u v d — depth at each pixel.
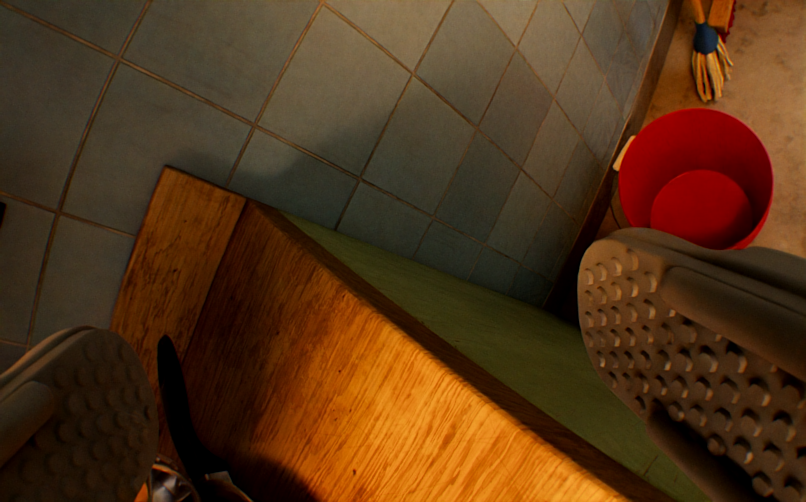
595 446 0.167
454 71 0.531
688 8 0.967
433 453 0.179
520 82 0.625
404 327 0.224
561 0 0.621
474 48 0.539
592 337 0.069
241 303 0.344
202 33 0.325
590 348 0.070
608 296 0.062
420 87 0.506
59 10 0.236
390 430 0.200
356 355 0.232
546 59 0.647
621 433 0.201
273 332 0.296
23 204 0.269
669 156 0.818
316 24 0.391
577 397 0.243
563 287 0.994
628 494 0.124
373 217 0.534
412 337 0.213
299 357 0.267
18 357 0.295
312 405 0.245
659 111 0.978
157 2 0.288
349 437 0.216
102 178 0.312
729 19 0.833
